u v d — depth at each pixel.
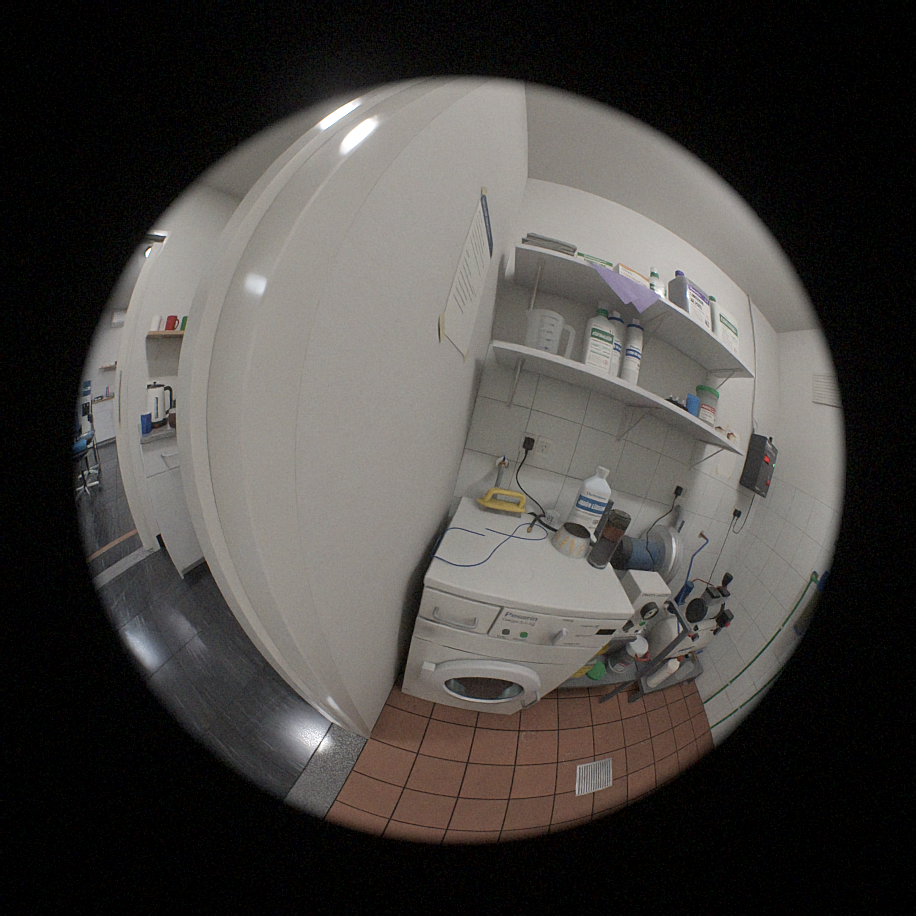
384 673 0.464
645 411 0.700
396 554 0.361
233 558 0.100
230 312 0.059
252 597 0.109
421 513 0.470
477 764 0.324
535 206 0.578
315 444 0.128
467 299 0.346
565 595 0.426
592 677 0.562
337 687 0.175
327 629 0.168
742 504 0.634
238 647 0.485
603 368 0.557
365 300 0.125
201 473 0.077
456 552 0.523
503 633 0.424
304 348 0.089
